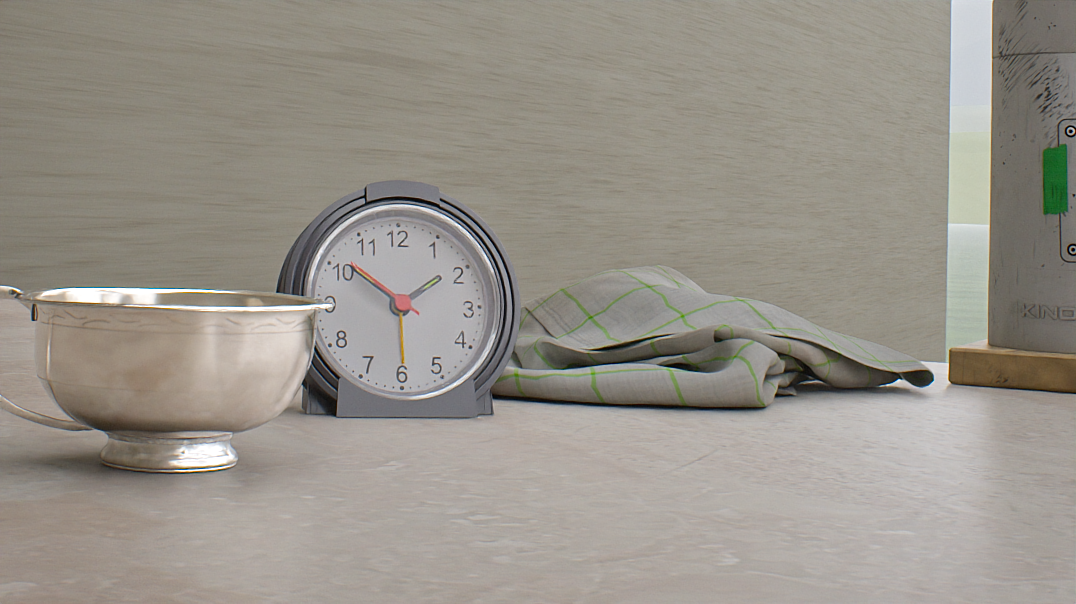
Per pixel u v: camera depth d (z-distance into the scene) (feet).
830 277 17.762
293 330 1.669
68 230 7.797
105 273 8.013
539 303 2.748
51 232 7.699
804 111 17.073
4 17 7.459
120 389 1.596
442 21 10.806
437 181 10.726
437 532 1.419
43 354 1.646
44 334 1.647
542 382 2.339
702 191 14.641
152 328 1.595
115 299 1.828
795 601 1.216
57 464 1.672
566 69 12.354
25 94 7.567
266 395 1.651
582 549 1.373
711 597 1.220
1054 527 1.535
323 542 1.359
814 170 17.332
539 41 11.984
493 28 11.396
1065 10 2.793
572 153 12.424
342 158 9.790
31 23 7.605
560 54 12.272
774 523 1.514
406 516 1.484
